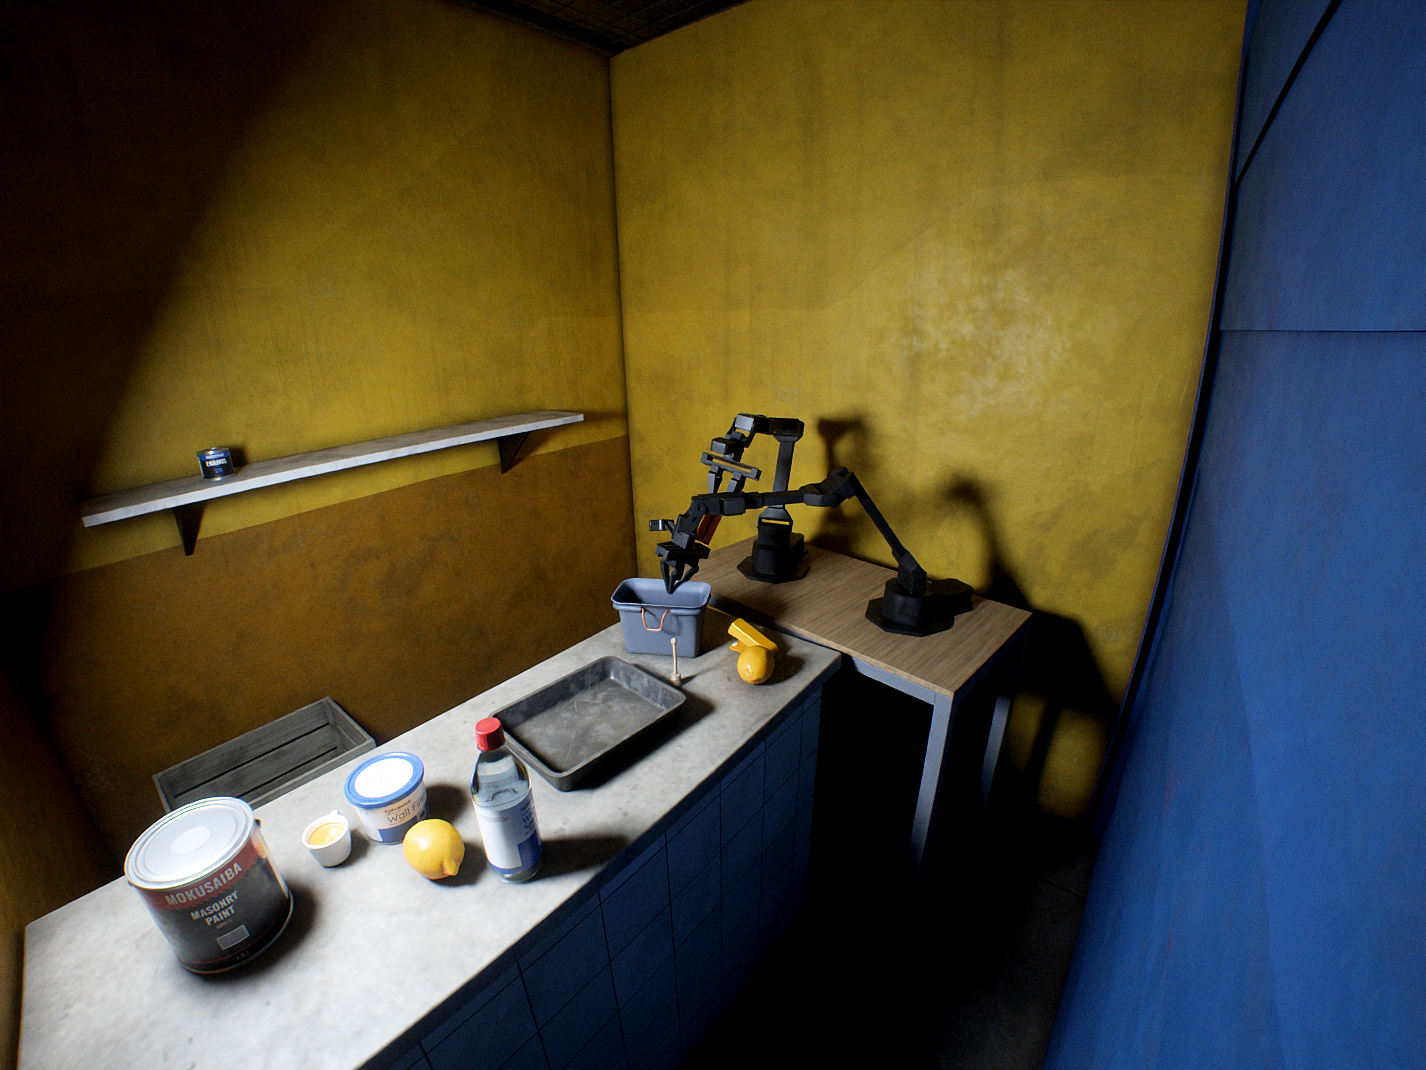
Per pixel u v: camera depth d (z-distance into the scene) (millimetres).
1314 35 902
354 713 1851
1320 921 219
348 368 1643
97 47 1040
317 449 1622
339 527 1714
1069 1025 957
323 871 773
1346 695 260
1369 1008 172
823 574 1740
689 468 2414
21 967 606
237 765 1526
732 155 1892
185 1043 535
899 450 1831
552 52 1901
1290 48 584
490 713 1055
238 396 1435
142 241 1194
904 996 1345
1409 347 258
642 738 1034
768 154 1813
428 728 1090
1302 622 355
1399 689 210
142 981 594
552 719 1111
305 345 1538
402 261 1695
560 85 1958
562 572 2447
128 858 594
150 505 1153
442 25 1598
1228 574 660
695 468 2393
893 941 1459
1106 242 1321
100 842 1266
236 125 1280
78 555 1216
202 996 586
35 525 1140
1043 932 1469
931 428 1746
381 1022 581
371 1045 556
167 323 1274
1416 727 192
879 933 1518
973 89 1396
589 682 1205
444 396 1897
